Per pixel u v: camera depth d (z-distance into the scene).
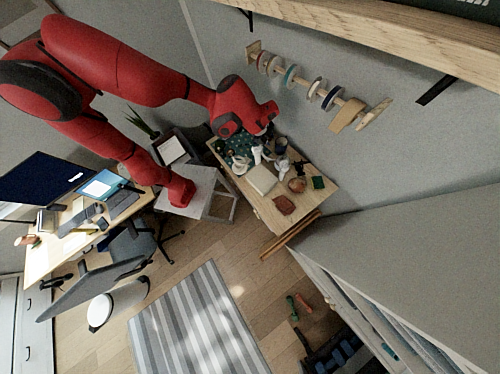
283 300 1.229
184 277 1.455
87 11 0.630
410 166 0.367
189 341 1.230
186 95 0.377
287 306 1.207
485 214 0.211
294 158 0.771
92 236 1.007
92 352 1.331
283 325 1.161
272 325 1.175
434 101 0.261
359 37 0.156
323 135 0.565
